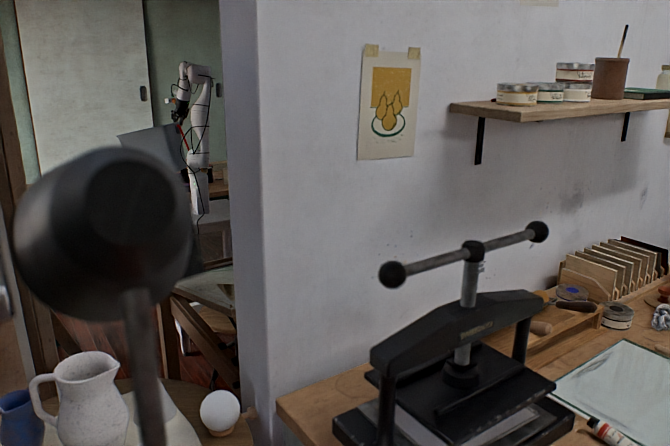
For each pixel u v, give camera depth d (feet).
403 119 3.530
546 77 4.312
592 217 5.369
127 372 8.534
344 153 3.335
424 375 3.038
